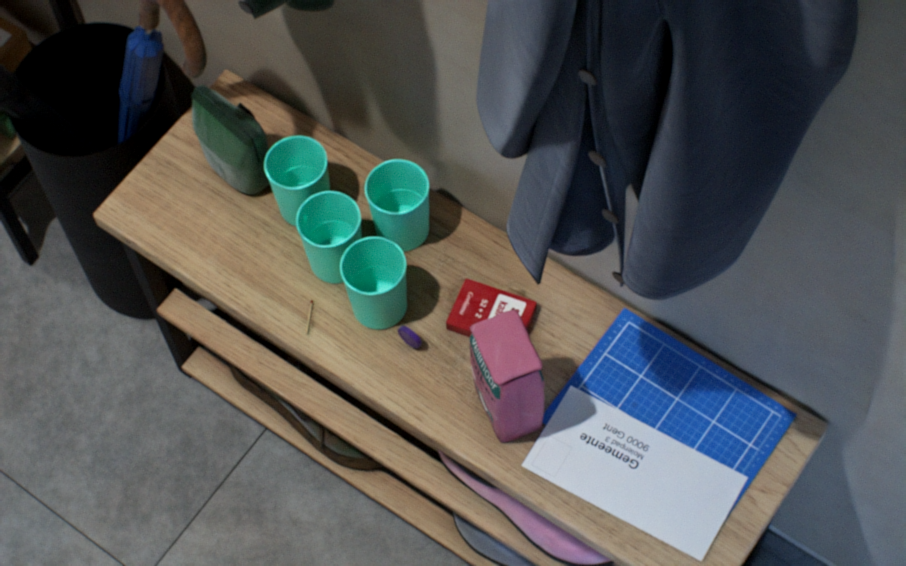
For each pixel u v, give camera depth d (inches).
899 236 55.76
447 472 78.70
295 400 80.90
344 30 69.97
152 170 77.66
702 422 69.99
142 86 74.89
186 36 65.24
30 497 88.93
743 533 67.50
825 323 63.77
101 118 89.63
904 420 65.77
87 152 83.26
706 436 69.66
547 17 42.13
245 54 78.42
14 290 95.54
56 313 94.65
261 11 58.23
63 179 80.43
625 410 70.43
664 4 43.05
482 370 66.11
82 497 88.84
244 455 89.80
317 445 86.52
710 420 70.02
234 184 75.81
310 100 77.92
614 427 70.01
